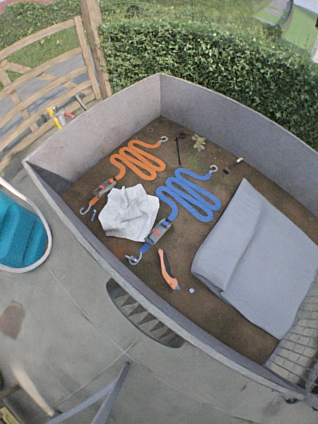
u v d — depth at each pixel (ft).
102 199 2.575
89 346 2.580
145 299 1.087
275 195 2.499
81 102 3.052
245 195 2.298
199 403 1.892
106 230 2.268
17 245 2.647
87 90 5.335
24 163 1.727
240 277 1.949
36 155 1.842
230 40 2.103
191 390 2.081
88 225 2.391
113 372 2.322
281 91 2.333
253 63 2.298
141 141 3.081
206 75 3.097
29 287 3.099
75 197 2.611
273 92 2.474
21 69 3.016
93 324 2.810
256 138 2.303
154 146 3.009
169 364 2.410
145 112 3.024
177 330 0.977
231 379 2.113
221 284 1.709
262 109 2.899
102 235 2.320
